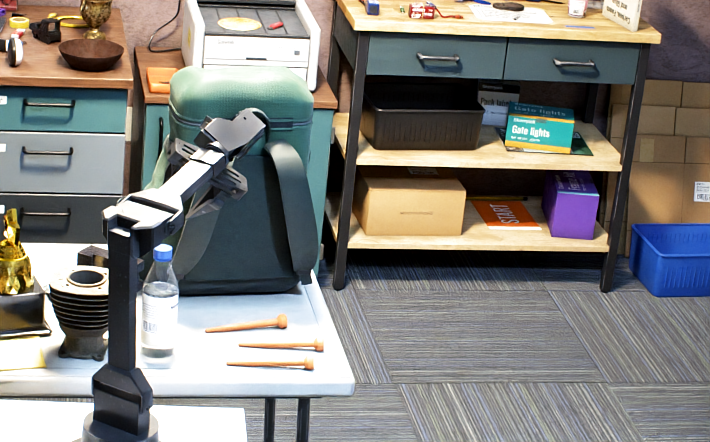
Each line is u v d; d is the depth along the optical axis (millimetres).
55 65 4641
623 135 5646
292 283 3392
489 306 5234
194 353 3145
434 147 5203
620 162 5259
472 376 4790
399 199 5222
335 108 4961
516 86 5440
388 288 5288
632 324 5208
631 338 5115
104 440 2729
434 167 5423
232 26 4966
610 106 5632
